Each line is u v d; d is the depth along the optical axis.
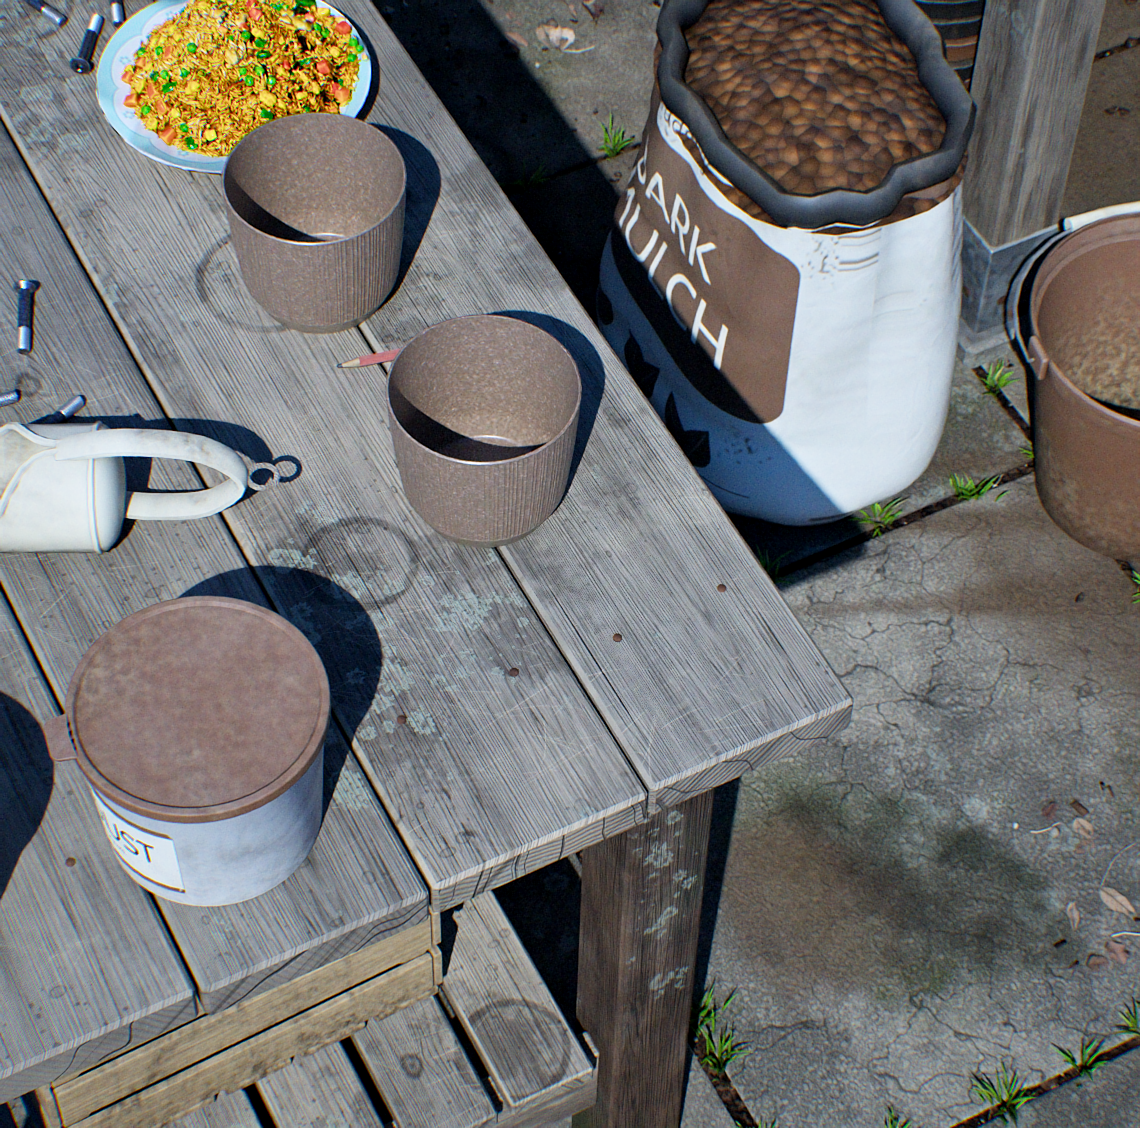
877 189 2.478
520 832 1.714
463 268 1.997
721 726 1.764
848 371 2.648
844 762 2.682
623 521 1.861
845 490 2.763
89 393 1.918
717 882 2.599
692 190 2.596
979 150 2.824
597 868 2.053
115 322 1.968
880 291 2.592
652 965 2.117
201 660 1.640
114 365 1.934
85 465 1.779
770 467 2.729
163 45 2.057
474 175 2.053
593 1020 2.229
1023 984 2.542
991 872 2.612
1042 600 2.803
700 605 1.821
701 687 1.782
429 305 1.974
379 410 1.915
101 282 1.980
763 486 2.749
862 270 2.552
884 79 2.591
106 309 1.982
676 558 1.844
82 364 1.934
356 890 1.686
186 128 2.030
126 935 1.664
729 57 2.609
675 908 2.064
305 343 1.950
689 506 1.870
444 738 1.754
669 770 1.743
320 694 1.626
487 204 2.035
